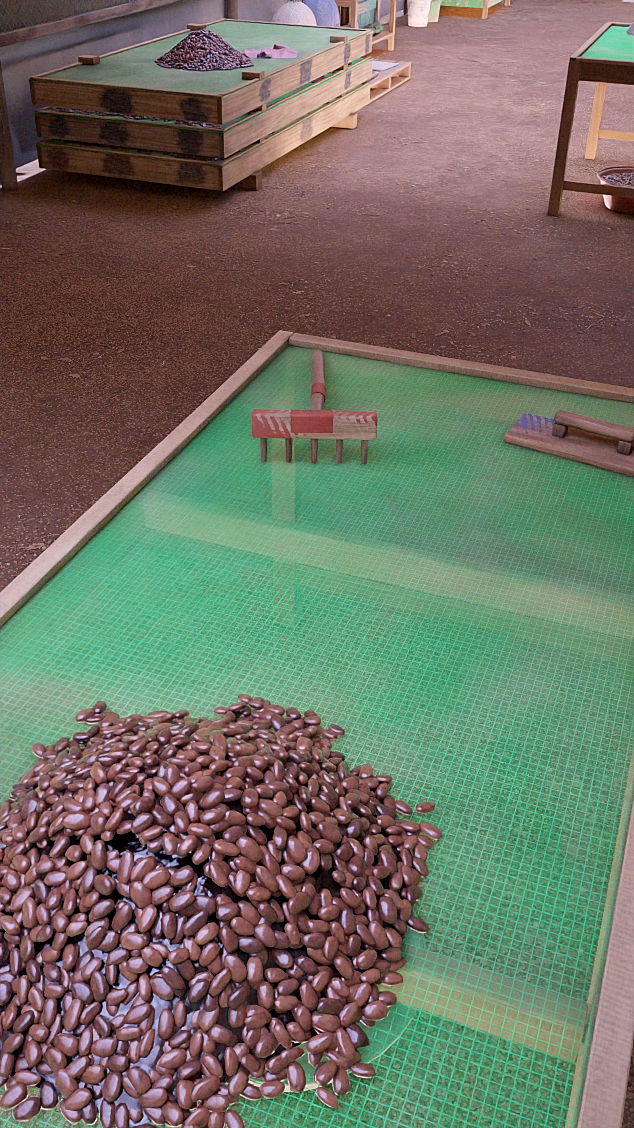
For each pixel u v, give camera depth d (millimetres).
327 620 1485
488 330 4381
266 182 6193
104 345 4178
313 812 1069
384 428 1968
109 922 975
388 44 10088
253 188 6035
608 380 3994
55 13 6169
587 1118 891
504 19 12016
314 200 5904
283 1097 1702
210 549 1626
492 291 4761
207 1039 929
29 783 1179
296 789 1109
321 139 7097
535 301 4667
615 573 1589
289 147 6438
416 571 1588
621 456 1856
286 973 975
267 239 5319
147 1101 899
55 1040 924
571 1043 1005
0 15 5723
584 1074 942
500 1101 1703
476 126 7500
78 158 5909
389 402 2058
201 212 5680
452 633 1465
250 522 1692
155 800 1007
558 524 1702
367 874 1071
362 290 4743
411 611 1505
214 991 934
